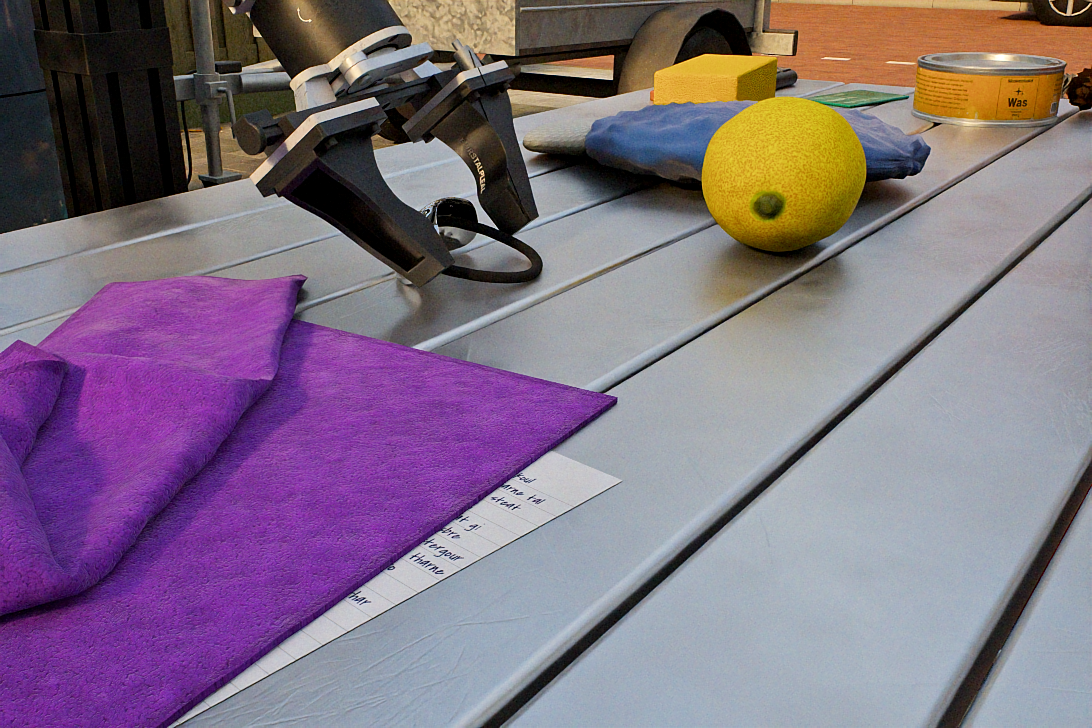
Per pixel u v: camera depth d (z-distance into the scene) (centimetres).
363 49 46.5
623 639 24.2
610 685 22.8
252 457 32.2
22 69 172.5
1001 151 75.8
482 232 52.1
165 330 40.8
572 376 38.3
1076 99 88.2
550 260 51.7
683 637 24.3
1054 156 73.5
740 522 28.9
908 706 22.1
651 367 39.1
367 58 46.4
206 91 292.2
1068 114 90.6
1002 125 83.7
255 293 44.5
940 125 85.1
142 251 53.7
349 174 43.4
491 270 50.2
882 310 44.6
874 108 93.1
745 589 26.0
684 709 22.0
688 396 36.6
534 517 29.2
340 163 43.2
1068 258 51.3
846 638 24.2
